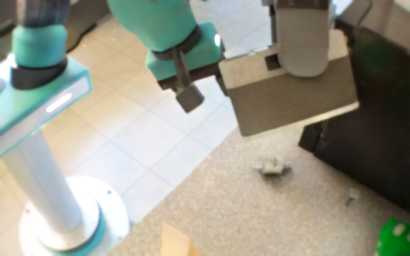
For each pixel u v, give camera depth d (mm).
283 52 234
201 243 454
